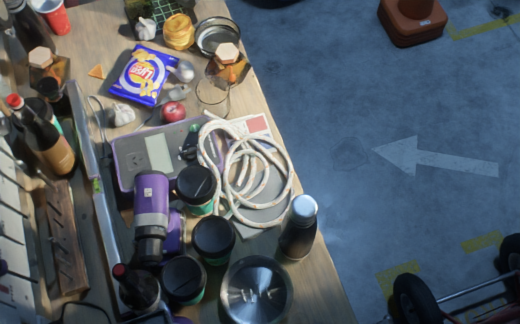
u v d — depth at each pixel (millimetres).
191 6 1410
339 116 2324
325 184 2172
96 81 1323
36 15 1228
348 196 2148
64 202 1134
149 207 906
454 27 2558
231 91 1310
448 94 2379
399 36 2446
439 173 2197
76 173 1205
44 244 1128
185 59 1355
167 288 954
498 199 2144
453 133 2286
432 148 2251
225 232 1004
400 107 2346
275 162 1206
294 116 2323
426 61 2464
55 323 961
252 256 1076
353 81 2410
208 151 1167
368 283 1985
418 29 2418
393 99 2366
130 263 1109
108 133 1254
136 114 1279
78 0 2288
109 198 1177
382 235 2072
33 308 932
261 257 1077
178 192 1046
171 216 1067
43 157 1095
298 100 2362
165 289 952
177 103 1241
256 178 1181
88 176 1143
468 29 2553
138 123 1267
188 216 1158
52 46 1316
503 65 2455
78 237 1113
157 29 1397
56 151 1094
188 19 1343
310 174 2193
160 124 1266
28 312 903
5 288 837
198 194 1043
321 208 2124
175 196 1180
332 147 2252
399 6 2454
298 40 2519
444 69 2443
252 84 1320
